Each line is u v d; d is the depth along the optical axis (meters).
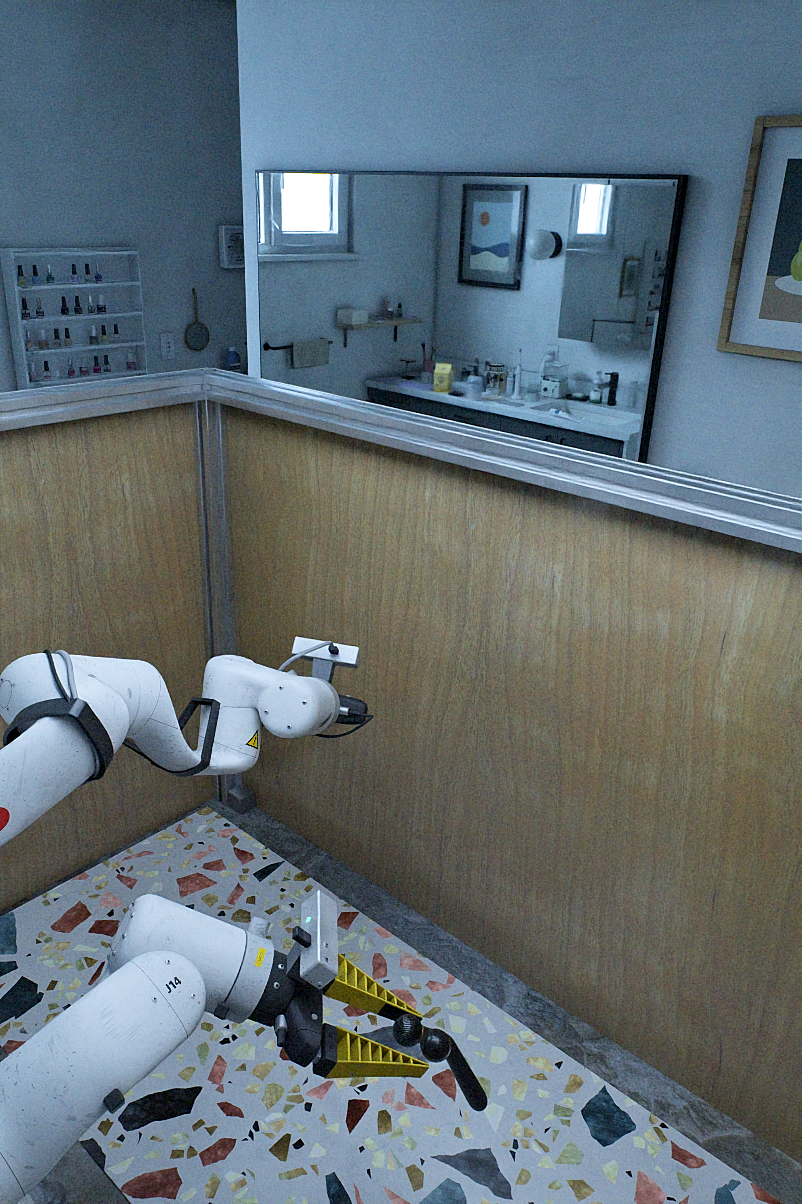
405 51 1.943
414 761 1.389
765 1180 1.096
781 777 0.990
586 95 1.702
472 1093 0.937
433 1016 1.296
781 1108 1.112
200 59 3.846
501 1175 1.087
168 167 3.883
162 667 1.562
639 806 1.129
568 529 1.085
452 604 1.245
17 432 1.250
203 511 1.512
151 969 0.711
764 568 0.938
